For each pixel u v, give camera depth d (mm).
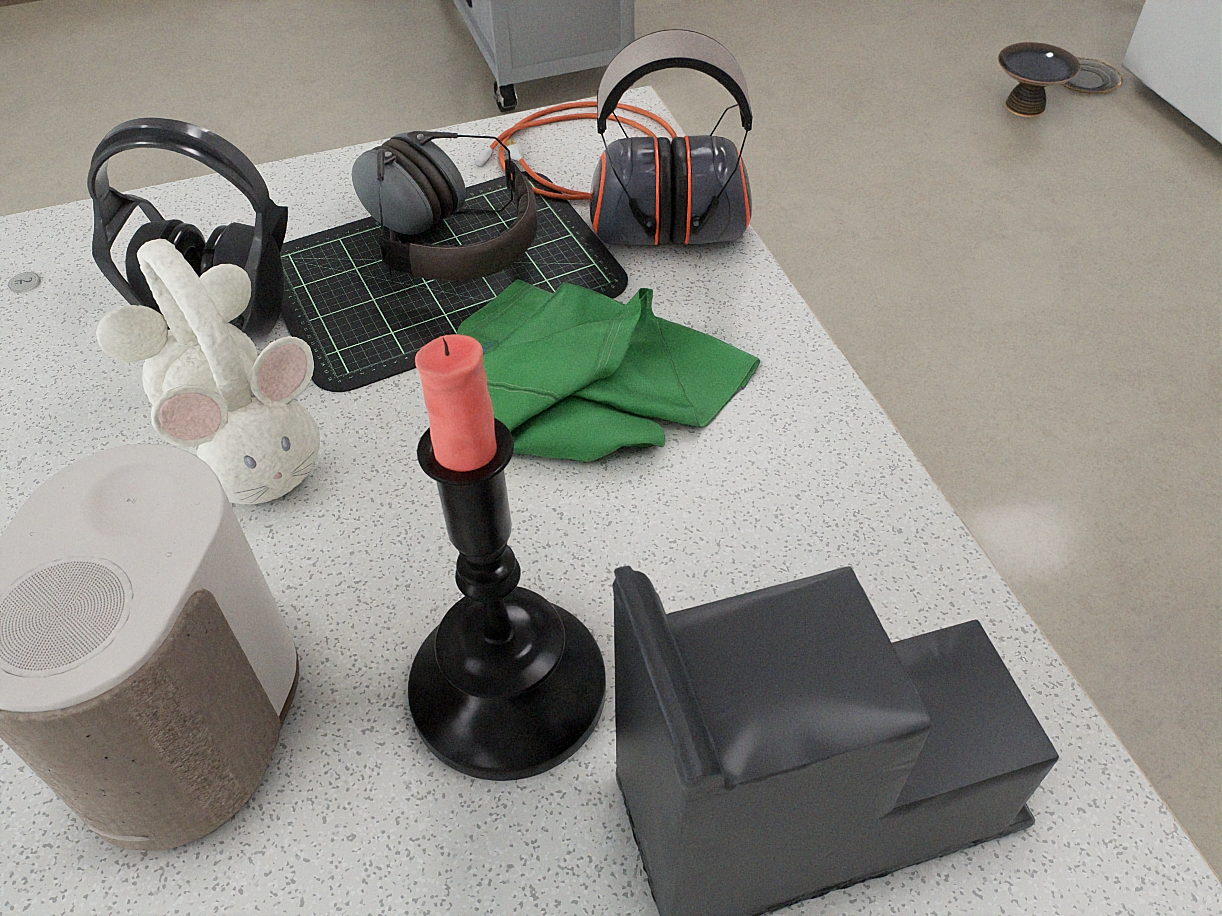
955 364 1958
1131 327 2016
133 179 2375
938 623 743
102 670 517
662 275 990
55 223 1055
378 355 923
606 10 2409
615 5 2408
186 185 1093
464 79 2629
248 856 644
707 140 963
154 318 791
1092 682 1534
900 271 2131
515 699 668
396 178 962
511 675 645
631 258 1007
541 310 933
